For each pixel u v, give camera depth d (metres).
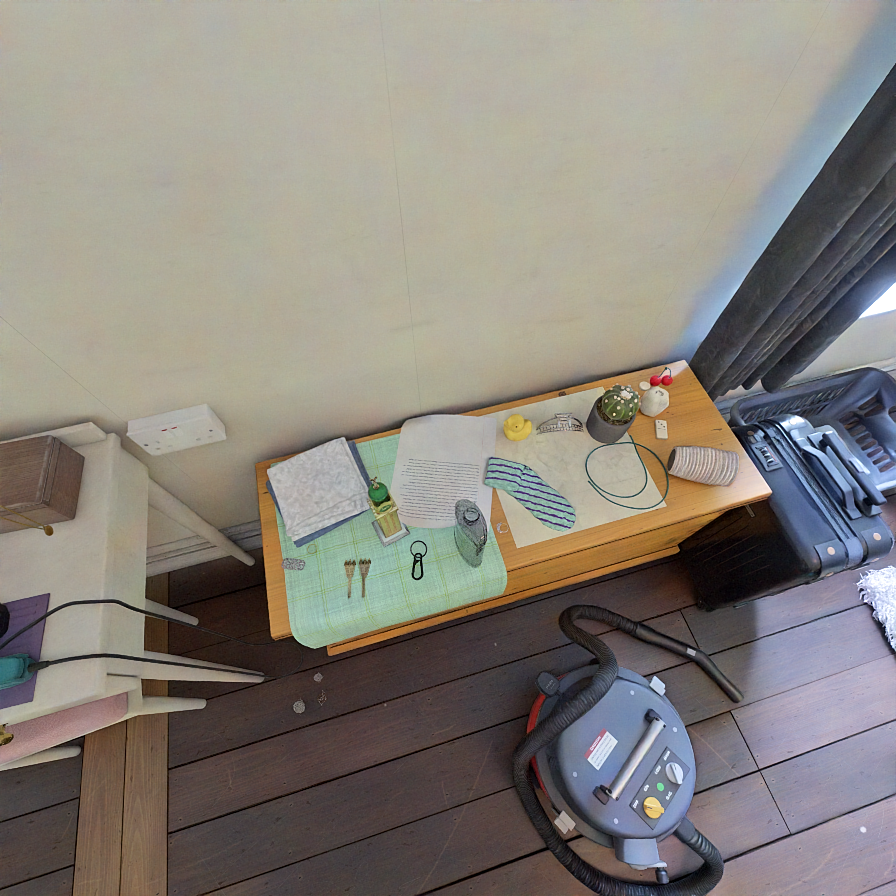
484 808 1.184
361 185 0.609
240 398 0.900
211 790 1.205
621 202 0.747
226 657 1.354
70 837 1.161
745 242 0.911
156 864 1.136
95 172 0.516
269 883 1.118
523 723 1.272
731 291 1.039
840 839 1.150
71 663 0.664
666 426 1.052
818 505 1.007
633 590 1.438
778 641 1.366
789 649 1.356
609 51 0.553
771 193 0.819
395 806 1.187
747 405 1.499
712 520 1.172
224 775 1.220
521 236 0.751
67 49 0.428
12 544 0.747
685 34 0.560
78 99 0.460
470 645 1.366
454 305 0.842
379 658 1.351
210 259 0.640
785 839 1.152
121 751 1.247
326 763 1.231
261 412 0.953
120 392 0.803
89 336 0.692
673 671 1.330
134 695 0.990
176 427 0.866
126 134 0.495
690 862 1.132
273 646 1.368
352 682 1.322
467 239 0.727
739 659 1.344
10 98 0.446
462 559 0.918
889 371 1.705
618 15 0.524
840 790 1.197
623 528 0.947
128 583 0.799
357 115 0.539
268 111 0.512
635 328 1.061
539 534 0.942
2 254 0.562
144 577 0.849
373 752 1.242
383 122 0.552
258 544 1.479
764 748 1.241
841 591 1.432
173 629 1.392
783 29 0.586
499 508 0.969
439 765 1.228
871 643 1.362
